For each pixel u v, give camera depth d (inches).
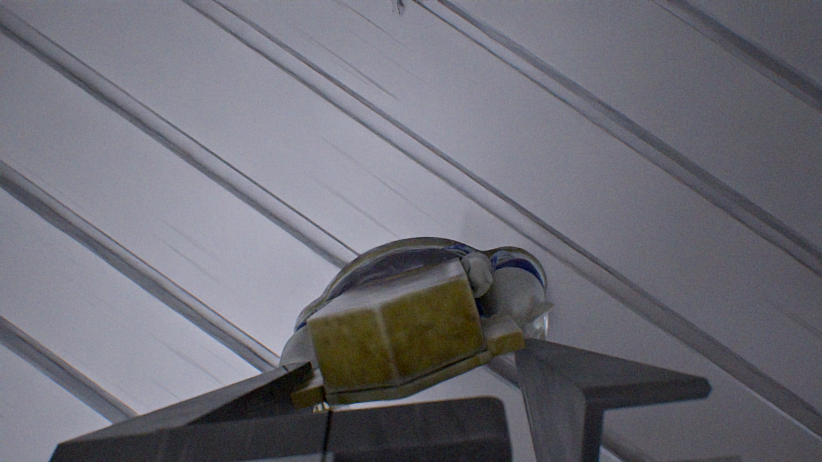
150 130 11.44
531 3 10.93
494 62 10.95
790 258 10.76
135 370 11.20
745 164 10.79
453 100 10.98
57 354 11.25
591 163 10.89
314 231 11.55
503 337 6.19
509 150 10.94
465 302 6.13
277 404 5.90
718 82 10.81
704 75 10.82
